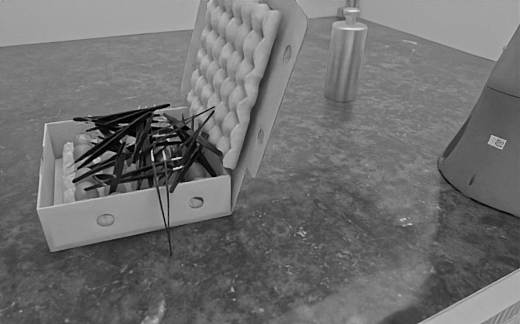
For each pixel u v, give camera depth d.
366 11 1.744
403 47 1.413
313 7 1.720
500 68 0.638
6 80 1.026
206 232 0.576
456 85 1.115
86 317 0.452
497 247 0.573
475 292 0.502
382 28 1.635
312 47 1.372
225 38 0.628
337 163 0.747
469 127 0.687
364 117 0.919
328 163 0.746
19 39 1.268
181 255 0.537
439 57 1.329
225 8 0.613
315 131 0.852
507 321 0.520
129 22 1.399
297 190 0.671
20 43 1.274
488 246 0.574
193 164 0.619
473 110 0.695
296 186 0.680
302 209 0.629
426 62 1.279
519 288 0.514
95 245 0.547
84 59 1.183
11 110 0.883
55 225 0.514
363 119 0.910
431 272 0.528
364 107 0.966
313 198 0.654
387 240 0.576
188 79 0.761
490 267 0.539
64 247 0.535
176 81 1.063
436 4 1.449
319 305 0.477
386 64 1.247
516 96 0.602
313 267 0.528
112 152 0.646
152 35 1.424
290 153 0.772
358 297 0.489
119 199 0.529
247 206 0.630
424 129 0.879
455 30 1.409
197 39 0.729
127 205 0.538
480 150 0.656
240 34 0.552
